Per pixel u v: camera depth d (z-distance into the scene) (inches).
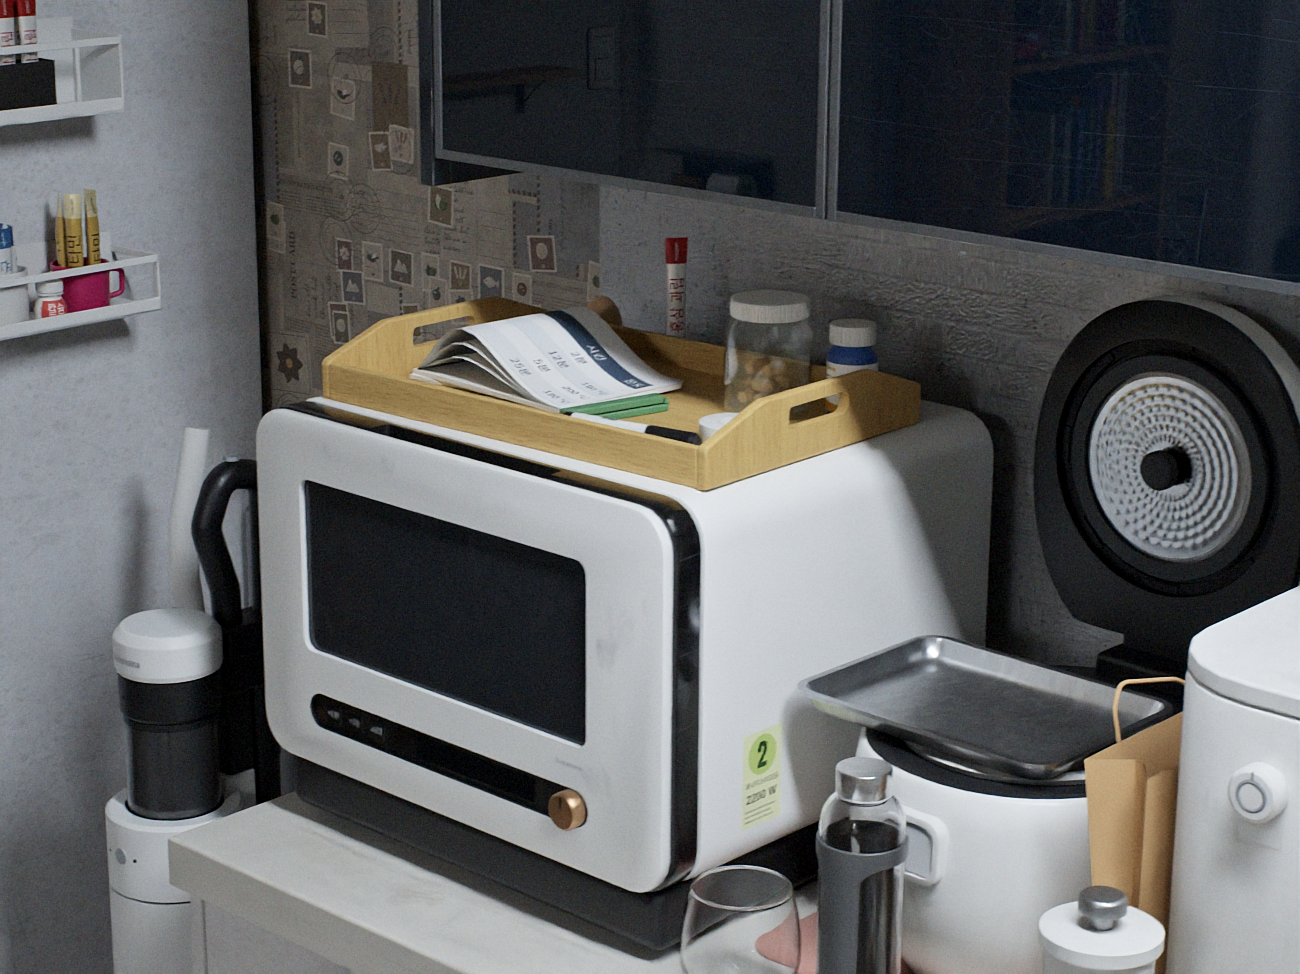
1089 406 88.68
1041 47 75.37
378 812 94.58
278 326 123.36
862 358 89.62
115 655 101.53
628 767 84.06
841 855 77.36
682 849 84.32
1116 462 88.41
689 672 82.83
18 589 115.33
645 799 83.81
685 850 84.45
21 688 116.48
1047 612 95.89
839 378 87.49
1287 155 70.70
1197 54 71.96
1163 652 89.24
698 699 83.43
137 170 115.73
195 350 120.10
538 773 87.16
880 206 80.52
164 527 120.75
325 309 120.74
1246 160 71.58
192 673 100.99
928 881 80.31
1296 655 72.79
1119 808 76.25
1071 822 79.18
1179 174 73.10
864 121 80.28
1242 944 72.41
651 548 81.34
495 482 85.75
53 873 119.83
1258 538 85.43
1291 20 69.83
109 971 123.44
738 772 85.68
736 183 84.32
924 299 96.87
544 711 87.66
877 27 79.23
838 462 87.47
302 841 95.77
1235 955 72.64
